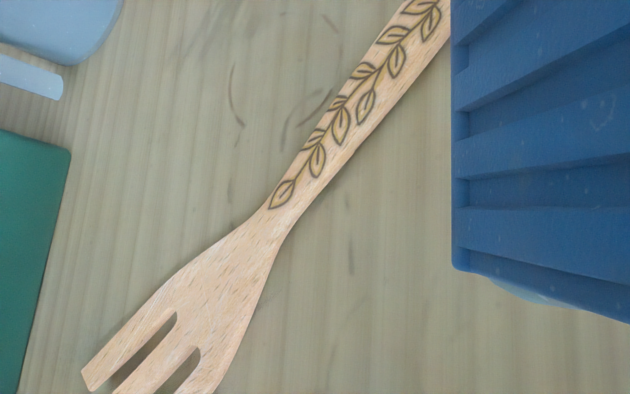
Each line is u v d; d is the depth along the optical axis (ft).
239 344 0.671
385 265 0.600
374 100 0.619
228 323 0.665
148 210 0.843
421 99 0.632
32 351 0.907
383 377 0.568
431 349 0.548
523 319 0.509
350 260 0.626
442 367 0.538
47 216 0.949
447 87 0.618
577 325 0.484
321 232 0.658
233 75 0.820
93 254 0.888
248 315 0.662
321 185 0.647
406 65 0.608
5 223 0.886
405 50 0.609
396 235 0.603
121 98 0.964
